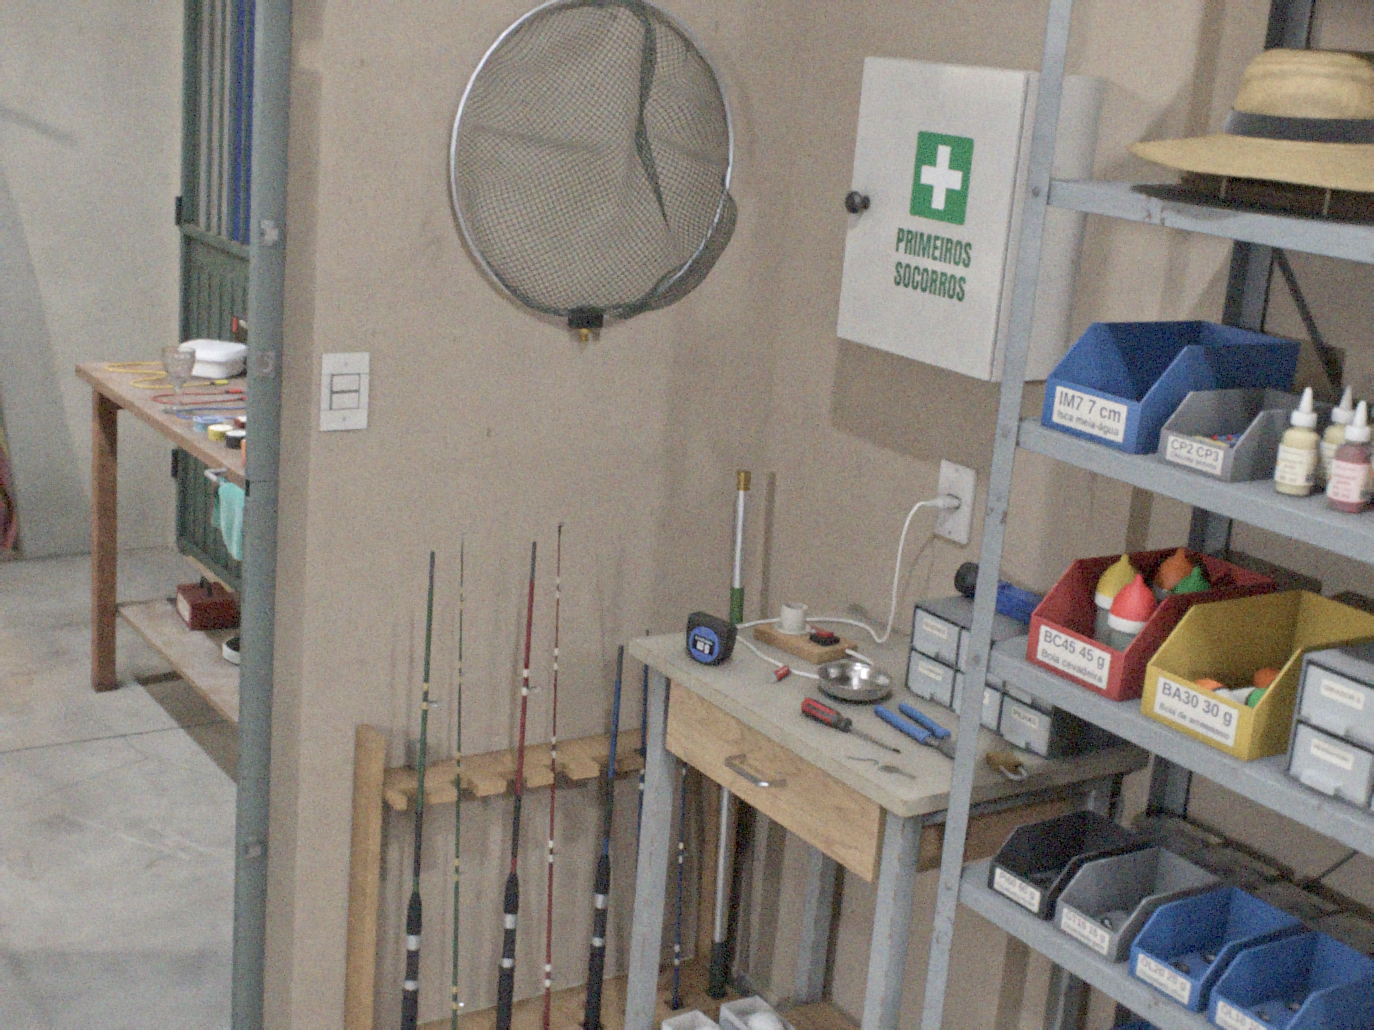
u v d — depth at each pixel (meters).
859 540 3.116
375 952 3.045
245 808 3.066
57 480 5.848
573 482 3.112
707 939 3.477
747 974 3.473
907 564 3.019
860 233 2.819
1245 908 2.203
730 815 3.327
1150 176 2.539
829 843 2.557
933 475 2.951
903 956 2.487
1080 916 2.202
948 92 2.636
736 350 3.226
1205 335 2.296
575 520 3.133
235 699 4.255
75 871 3.862
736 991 3.505
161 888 3.821
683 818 3.289
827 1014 3.193
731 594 3.251
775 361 3.275
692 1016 3.068
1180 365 2.084
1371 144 1.940
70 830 4.043
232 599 4.699
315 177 2.749
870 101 2.778
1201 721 2.028
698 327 3.171
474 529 3.031
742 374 3.246
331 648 2.944
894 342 2.771
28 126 5.534
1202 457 2.007
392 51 2.750
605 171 2.996
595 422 3.106
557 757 3.149
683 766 3.272
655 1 2.929
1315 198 1.977
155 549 6.051
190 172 5.722
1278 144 1.950
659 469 3.201
